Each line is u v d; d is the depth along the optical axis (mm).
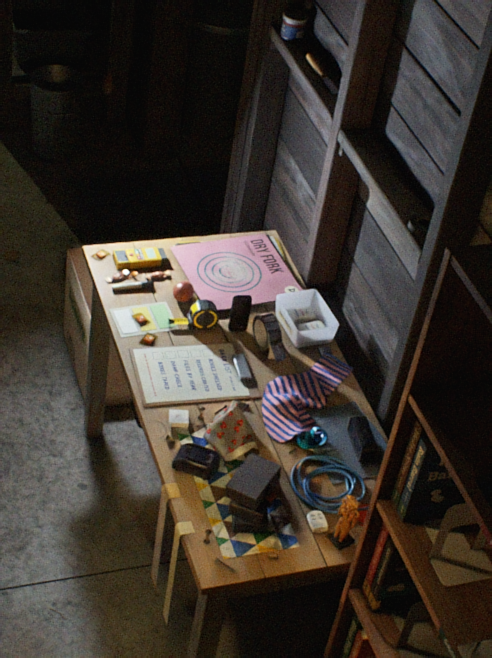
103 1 6227
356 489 3075
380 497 2617
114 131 5592
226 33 5263
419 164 3137
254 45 3919
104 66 5589
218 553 2861
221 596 2876
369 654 2907
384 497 2621
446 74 2949
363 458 3122
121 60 5438
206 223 5144
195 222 5142
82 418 4185
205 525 2920
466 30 2835
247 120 4072
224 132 5660
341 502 3023
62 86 5331
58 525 3819
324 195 3498
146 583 3697
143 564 3750
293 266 3742
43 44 5425
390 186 3165
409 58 3120
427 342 2324
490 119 2680
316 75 3564
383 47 3212
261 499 2854
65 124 5228
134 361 3316
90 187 5232
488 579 2486
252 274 3658
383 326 3449
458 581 2470
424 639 2739
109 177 5306
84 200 5154
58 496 3908
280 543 2908
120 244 3708
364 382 3615
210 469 3006
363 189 3477
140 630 3565
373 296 3493
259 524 2878
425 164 3106
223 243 3756
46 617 3554
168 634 3568
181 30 5069
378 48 3210
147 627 3577
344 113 3319
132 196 5223
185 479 3022
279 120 4030
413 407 2397
